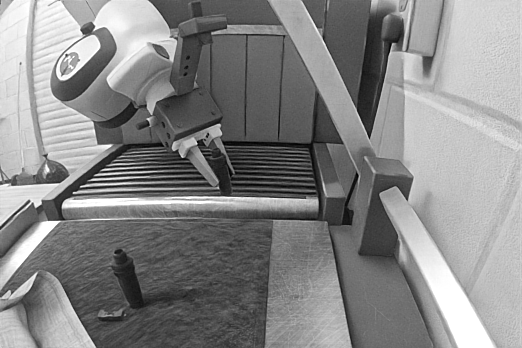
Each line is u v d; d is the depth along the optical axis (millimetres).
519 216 223
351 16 472
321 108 590
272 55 505
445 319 195
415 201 432
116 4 254
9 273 281
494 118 244
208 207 424
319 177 503
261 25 463
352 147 389
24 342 188
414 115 423
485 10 220
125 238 353
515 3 176
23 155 2176
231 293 298
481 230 277
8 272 282
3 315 184
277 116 584
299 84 546
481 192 275
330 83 334
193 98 328
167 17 431
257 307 288
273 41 487
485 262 271
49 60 1652
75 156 2272
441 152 350
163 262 324
